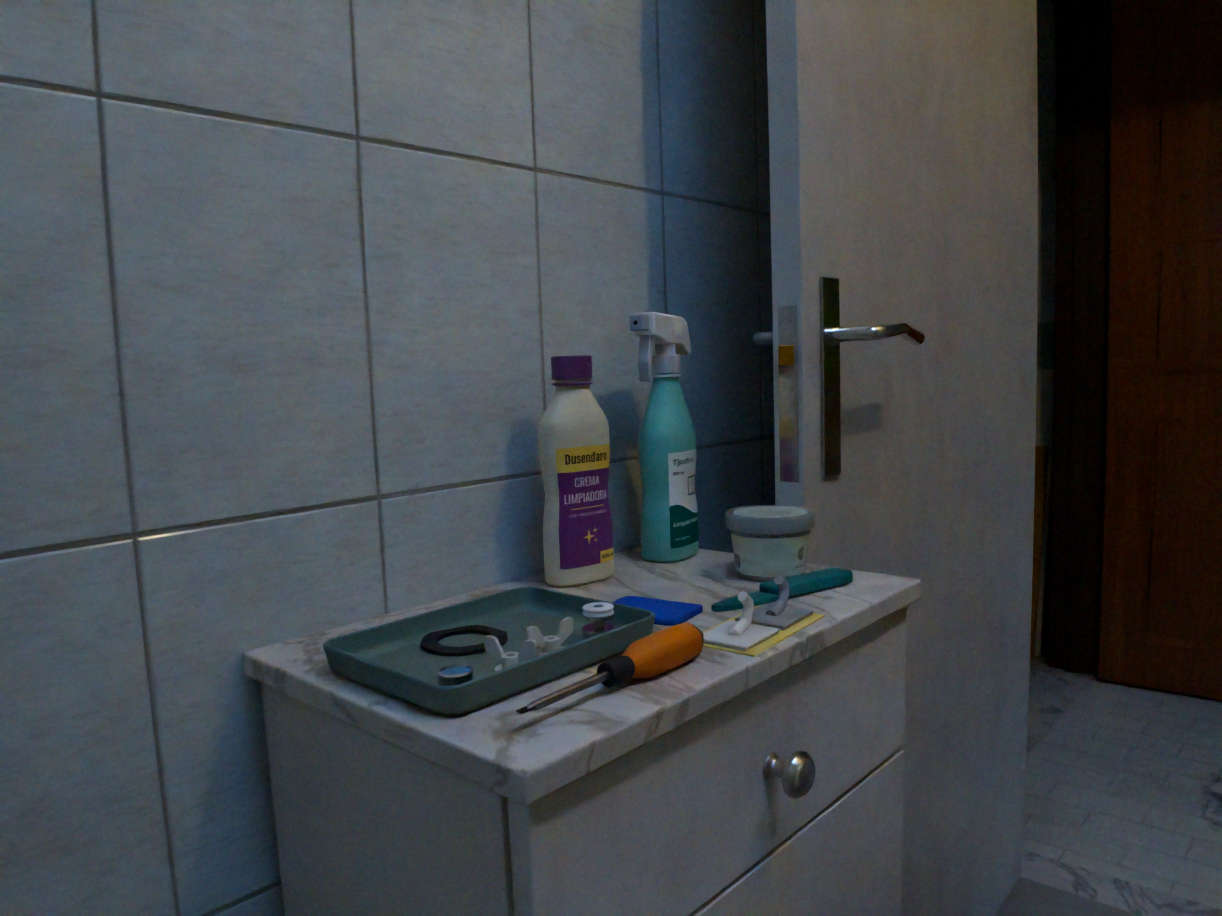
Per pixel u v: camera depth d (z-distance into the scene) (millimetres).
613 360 969
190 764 645
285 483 692
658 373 918
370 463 749
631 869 537
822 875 725
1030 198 1485
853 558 1003
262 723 686
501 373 851
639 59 975
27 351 554
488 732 506
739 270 1138
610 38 939
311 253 698
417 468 785
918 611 1166
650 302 1010
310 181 694
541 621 711
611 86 944
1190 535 2440
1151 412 2472
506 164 842
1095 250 2573
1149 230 2424
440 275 792
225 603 660
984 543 1368
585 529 835
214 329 644
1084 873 1665
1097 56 2507
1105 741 2235
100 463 590
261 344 671
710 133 1079
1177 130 2351
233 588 664
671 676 587
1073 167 2587
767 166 1176
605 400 962
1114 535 2569
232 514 661
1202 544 2423
